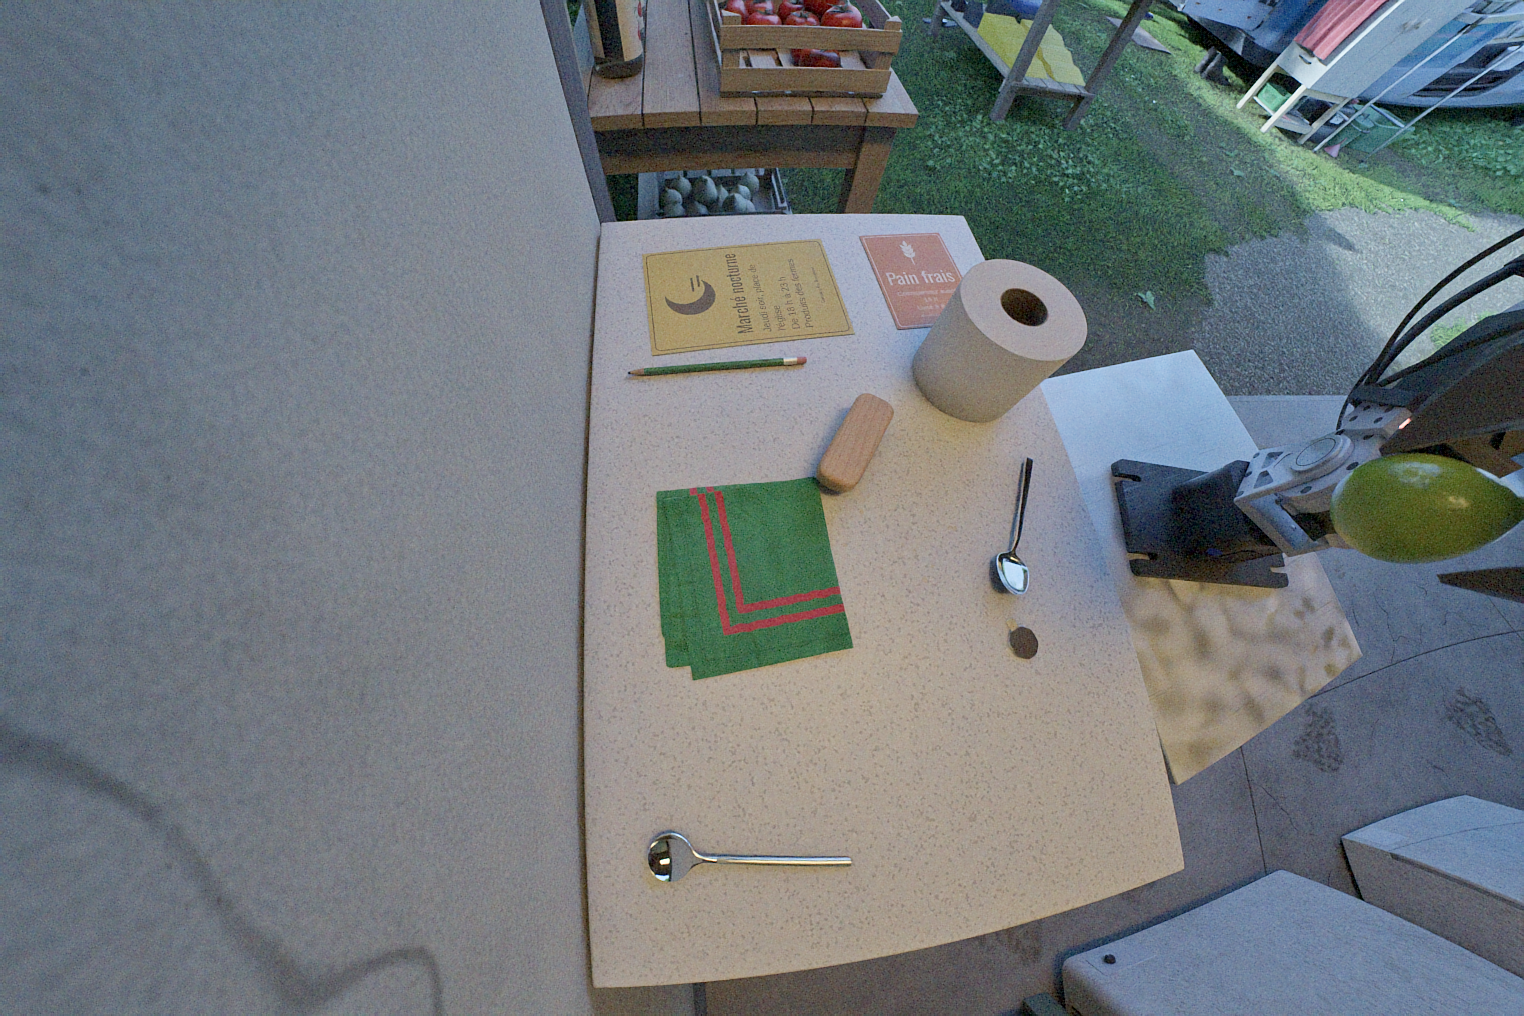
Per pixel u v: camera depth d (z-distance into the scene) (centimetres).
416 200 15.7
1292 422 143.2
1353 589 118.6
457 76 18.2
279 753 8.8
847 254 46.9
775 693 30.8
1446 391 12.7
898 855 27.1
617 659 31.3
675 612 32.4
